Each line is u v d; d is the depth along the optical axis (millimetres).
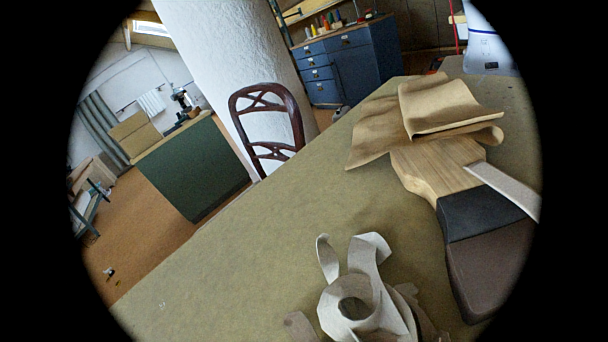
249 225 258
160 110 4991
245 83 991
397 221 185
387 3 2249
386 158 259
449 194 157
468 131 187
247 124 1117
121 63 4249
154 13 2783
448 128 209
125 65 4322
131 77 4488
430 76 338
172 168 1557
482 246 116
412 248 161
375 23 1646
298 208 248
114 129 1254
